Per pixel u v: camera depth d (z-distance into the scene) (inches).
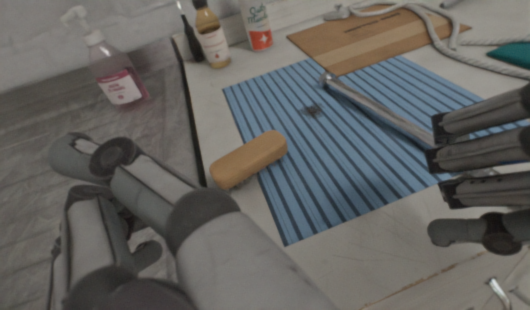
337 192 11.55
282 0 25.69
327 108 15.96
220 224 2.71
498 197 5.68
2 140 22.61
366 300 8.45
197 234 2.66
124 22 23.52
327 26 24.53
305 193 11.87
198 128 17.32
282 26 26.94
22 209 15.59
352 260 9.41
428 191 10.71
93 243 3.09
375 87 16.46
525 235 5.48
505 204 5.78
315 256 9.78
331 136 14.15
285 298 2.13
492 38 17.68
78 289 2.42
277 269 2.35
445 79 15.59
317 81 18.36
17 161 19.62
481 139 6.03
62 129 21.78
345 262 9.41
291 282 2.28
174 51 25.77
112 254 2.86
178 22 24.73
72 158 3.85
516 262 16.13
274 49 23.71
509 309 15.72
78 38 23.22
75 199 4.00
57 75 23.79
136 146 3.72
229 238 2.56
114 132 19.53
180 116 18.78
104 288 2.41
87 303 2.32
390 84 16.36
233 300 2.11
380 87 16.35
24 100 24.16
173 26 24.79
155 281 2.48
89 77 24.61
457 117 6.38
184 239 2.77
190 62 25.61
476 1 22.15
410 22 21.56
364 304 8.38
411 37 19.74
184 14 22.74
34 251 13.11
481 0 22.08
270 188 12.49
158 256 6.46
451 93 14.60
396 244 9.49
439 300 15.99
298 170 12.92
